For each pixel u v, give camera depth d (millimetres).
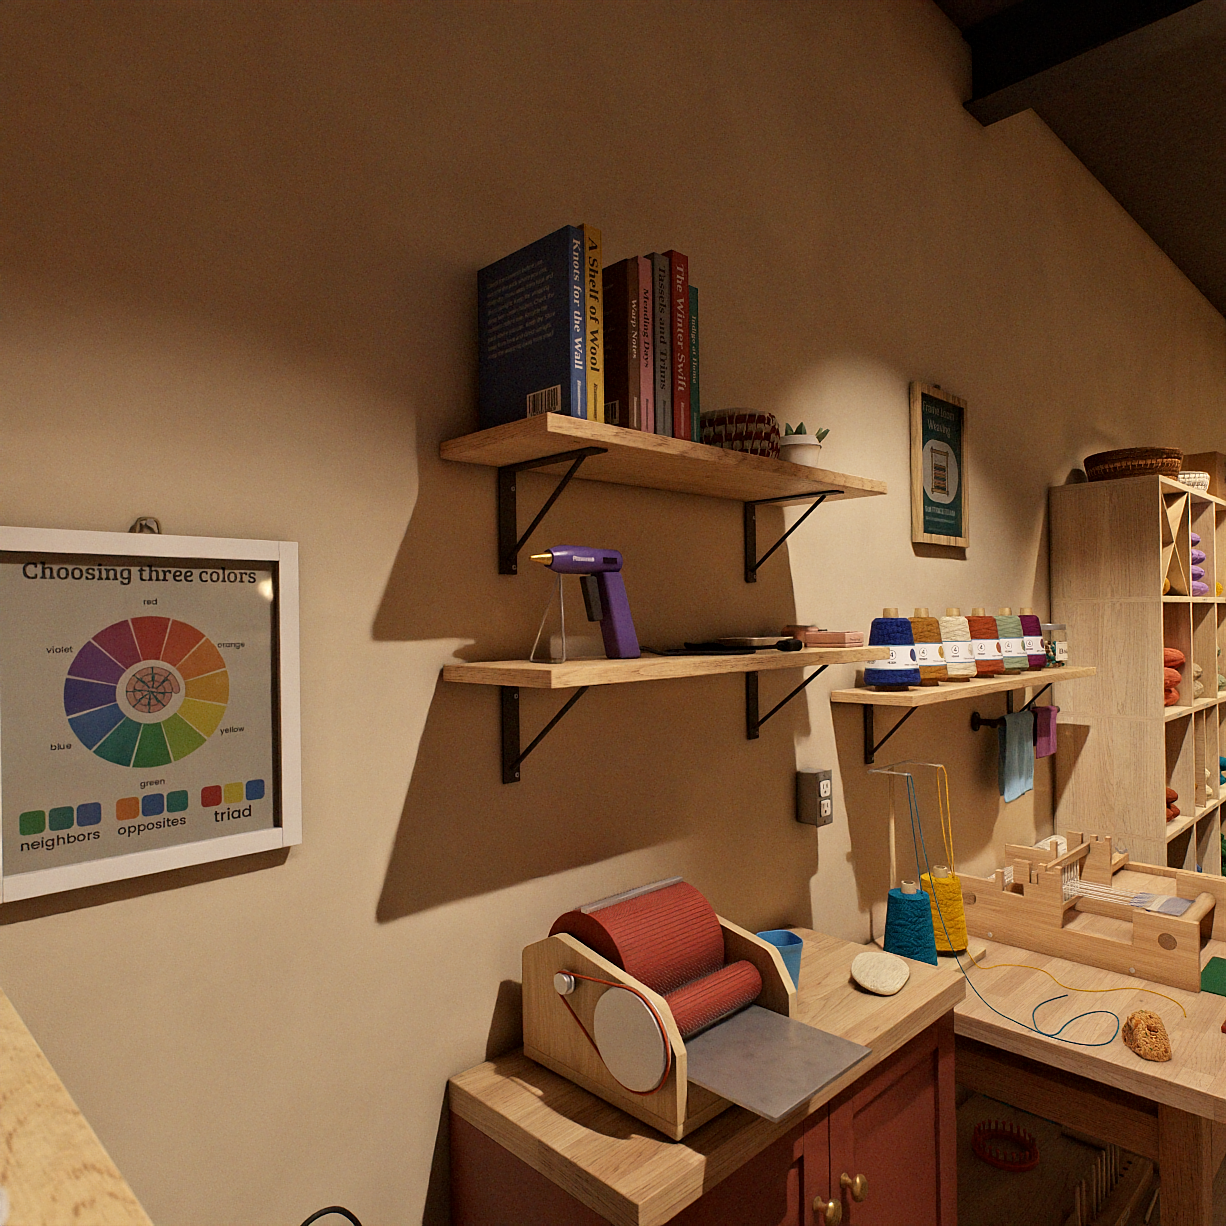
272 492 970
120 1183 332
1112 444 3151
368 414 1055
